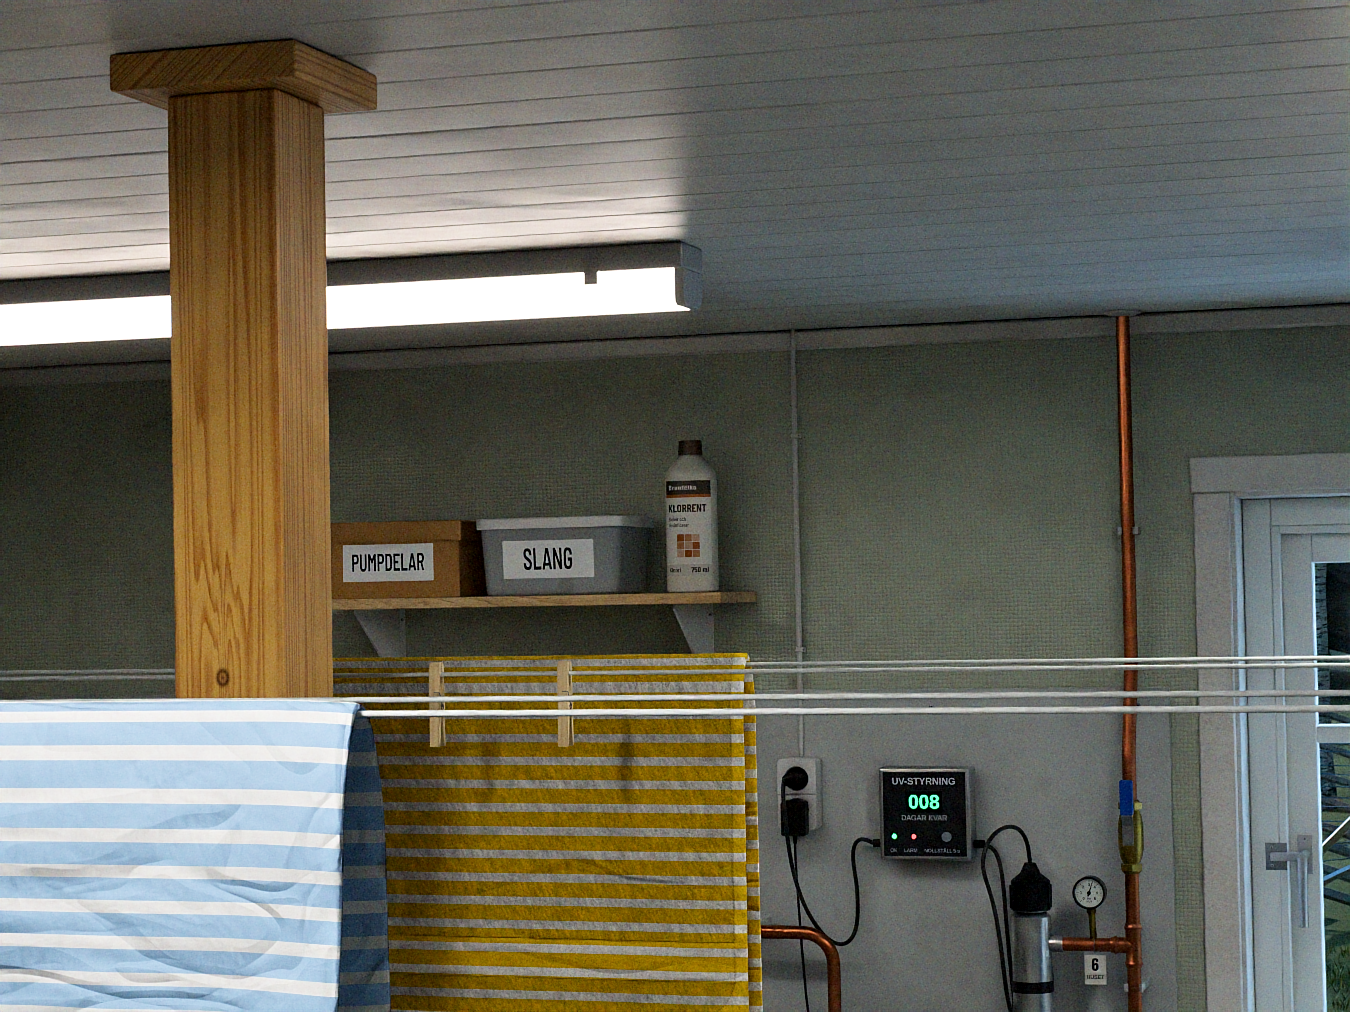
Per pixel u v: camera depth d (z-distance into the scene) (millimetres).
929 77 2285
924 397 4442
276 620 2095
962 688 4396
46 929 1654
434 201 2950
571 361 4626
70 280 3570
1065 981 4333
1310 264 3708
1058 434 4375
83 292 3563
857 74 2268
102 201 2904
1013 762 4367
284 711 1630
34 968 1657
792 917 4469
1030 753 4359
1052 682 4368
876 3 1989
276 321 2102
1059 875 4340
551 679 2547
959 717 4395
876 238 3337
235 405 2110
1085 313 4328
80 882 1646
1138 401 4338
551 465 4632
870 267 3645
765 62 2205
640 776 2514
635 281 3339
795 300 4046
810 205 3037
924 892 4404
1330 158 2769
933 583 4429
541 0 1955
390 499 4719
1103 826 4321
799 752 4464
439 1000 2566
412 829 2578
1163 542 4321
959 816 4336
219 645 2109
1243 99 2419
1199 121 2531
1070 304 4185
